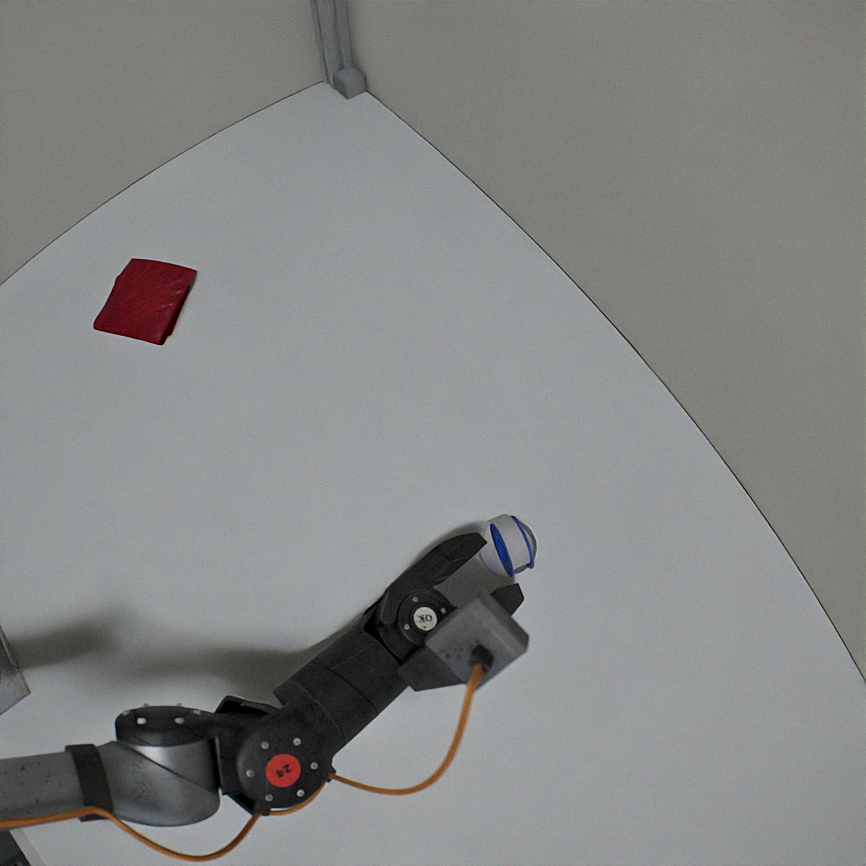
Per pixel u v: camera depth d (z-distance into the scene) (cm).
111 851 38.5
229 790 25.8
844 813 39.6
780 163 26.9
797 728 43.8
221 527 50.4
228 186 63.6
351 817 41.9
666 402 55.1
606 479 52.5
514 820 41.9
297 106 68.7
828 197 25.2
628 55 31.3
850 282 27.3
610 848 40.6
